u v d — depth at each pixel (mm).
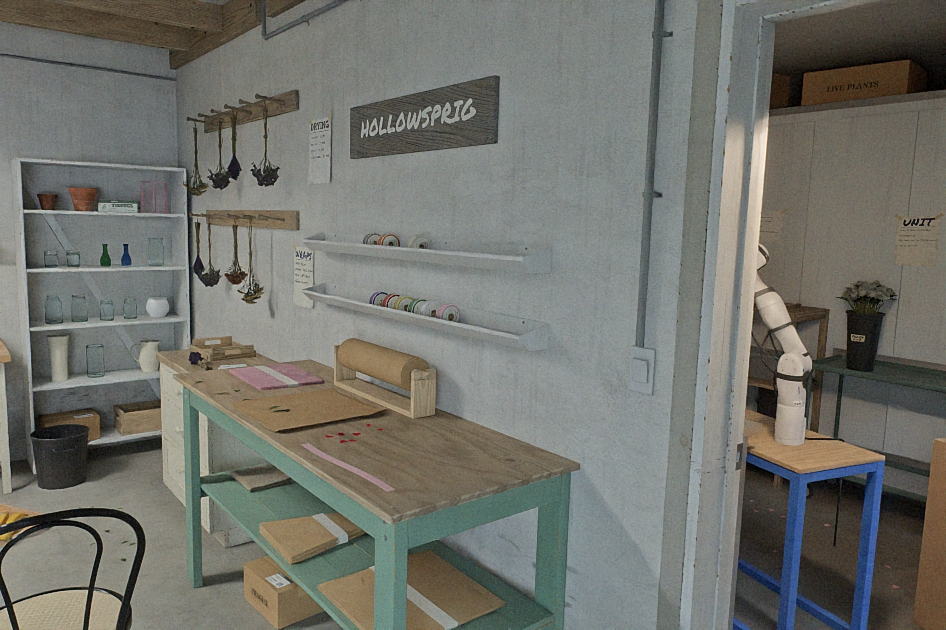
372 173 2715
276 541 2316
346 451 1968
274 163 3447
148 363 4525
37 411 4363
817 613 2613
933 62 4615
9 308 4207
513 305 2109
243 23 3560
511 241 2100
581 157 1860
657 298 1694
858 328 3861
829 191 4301
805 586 3056
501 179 2119
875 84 4167
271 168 3266
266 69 3458
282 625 2635
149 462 4358
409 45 2465
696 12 1566
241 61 3710
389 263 2654
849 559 3320
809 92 4436
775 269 4602
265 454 2192
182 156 4620
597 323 1850
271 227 3470
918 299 3951
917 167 3916
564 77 1892
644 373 1720
